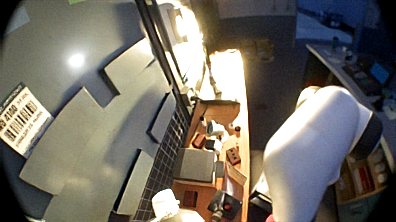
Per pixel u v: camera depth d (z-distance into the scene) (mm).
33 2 87
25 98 111
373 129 101
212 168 523
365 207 299
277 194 125
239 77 1142
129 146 393
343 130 100
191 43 997
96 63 281
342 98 117
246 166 590
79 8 200
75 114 210
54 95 177
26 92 113
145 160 430
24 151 98
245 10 2889
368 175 451
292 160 119
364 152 110
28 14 88
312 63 1475
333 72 907
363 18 1614
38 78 140
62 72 192
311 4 6328
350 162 655
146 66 494
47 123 153
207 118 884
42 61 144
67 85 207
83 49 238
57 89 183
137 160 391
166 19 613
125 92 390
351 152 136
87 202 207
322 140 108
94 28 258
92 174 246
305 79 1687
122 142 365
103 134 301
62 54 187
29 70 119
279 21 2836
